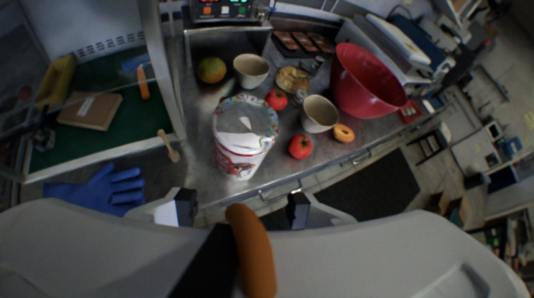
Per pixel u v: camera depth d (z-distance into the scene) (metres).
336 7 0.670
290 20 0.652
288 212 0.103
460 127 2.051
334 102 0.546
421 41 0.659
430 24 0.748
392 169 1.621
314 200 0.095
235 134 0.228
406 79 0.517
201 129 0.386
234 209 0.050
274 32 0.641
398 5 0.699
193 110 0.404
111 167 0.277
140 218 0.057
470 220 1.658
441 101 1.037
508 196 1.478
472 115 1.788
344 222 0.072
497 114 1.508
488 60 1.332
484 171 1.731
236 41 0.586
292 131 0.445
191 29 0.371
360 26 0.632
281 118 0.456
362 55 0.530
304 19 0.698
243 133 0.231
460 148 2.106
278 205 1.184
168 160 0.333
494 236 1.406
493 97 1.522
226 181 0.345
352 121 0.525
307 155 0.384
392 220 0.059
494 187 2.196
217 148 0.256
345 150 0.460
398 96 0.472
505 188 1.712
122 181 0.276
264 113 0.256
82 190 0.233
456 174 2.059
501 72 1.167
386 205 1.388
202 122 0.395
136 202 0.274
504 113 1.365
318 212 0.086
